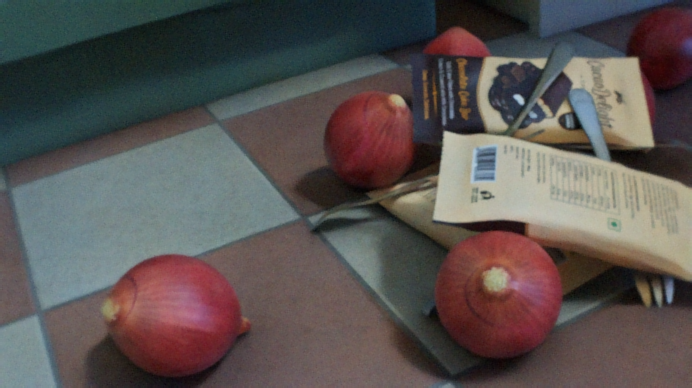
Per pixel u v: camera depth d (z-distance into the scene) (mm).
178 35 744
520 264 406
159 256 444
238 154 689
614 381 423
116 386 456
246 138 713
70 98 720
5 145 708
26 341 498
